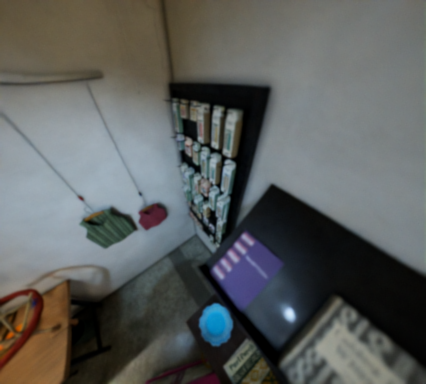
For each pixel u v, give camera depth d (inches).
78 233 36.94
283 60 13.62
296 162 18.27
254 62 16.13
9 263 27.80
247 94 17.53
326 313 12.72
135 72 26.52
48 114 20.96
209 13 16.90
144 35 23.63
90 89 23.22
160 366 45.47
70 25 17.38
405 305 11.29
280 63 14.01
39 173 24.21
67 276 41.28
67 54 18.68
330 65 10.88
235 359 25.51
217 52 19.37
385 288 12.27
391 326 11.16
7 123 18.29
